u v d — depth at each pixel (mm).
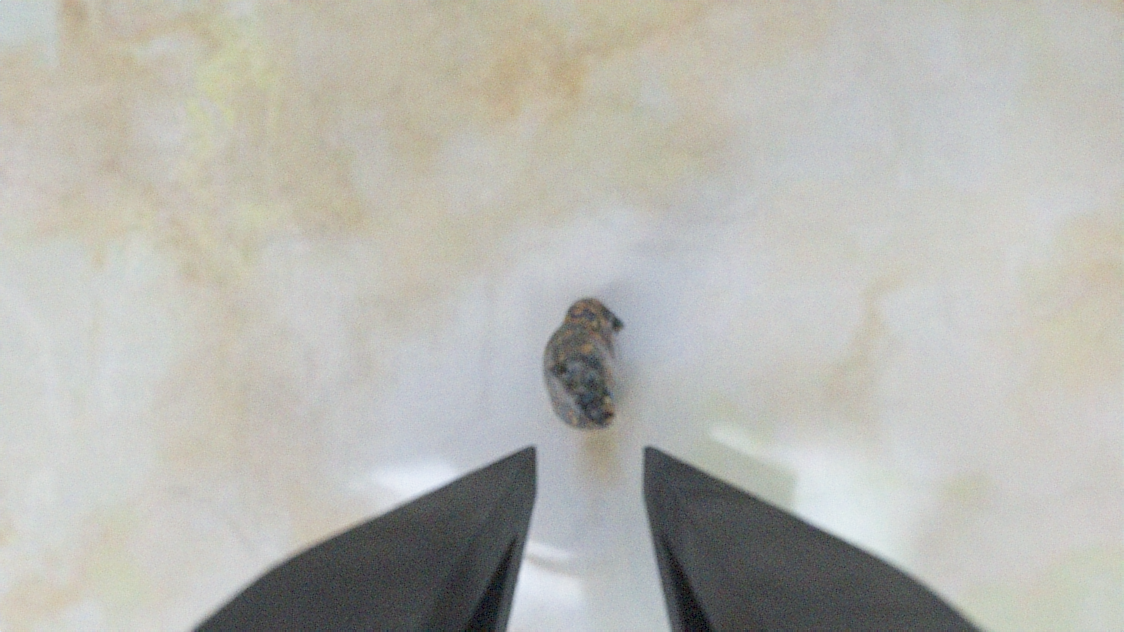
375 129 212
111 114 217
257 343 211
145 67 217
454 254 209
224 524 209
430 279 209
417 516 103
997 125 201
